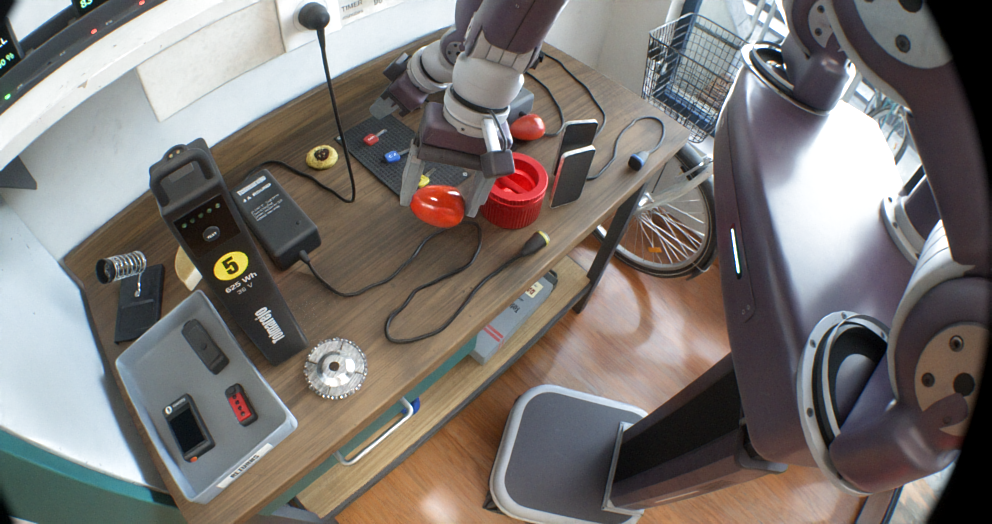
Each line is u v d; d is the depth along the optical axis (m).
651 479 0.891
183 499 0.508
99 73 0.341
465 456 1.425
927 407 0.125
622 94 1.039
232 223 0.397
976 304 0.097
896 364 0.147
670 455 0.843
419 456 1.416
